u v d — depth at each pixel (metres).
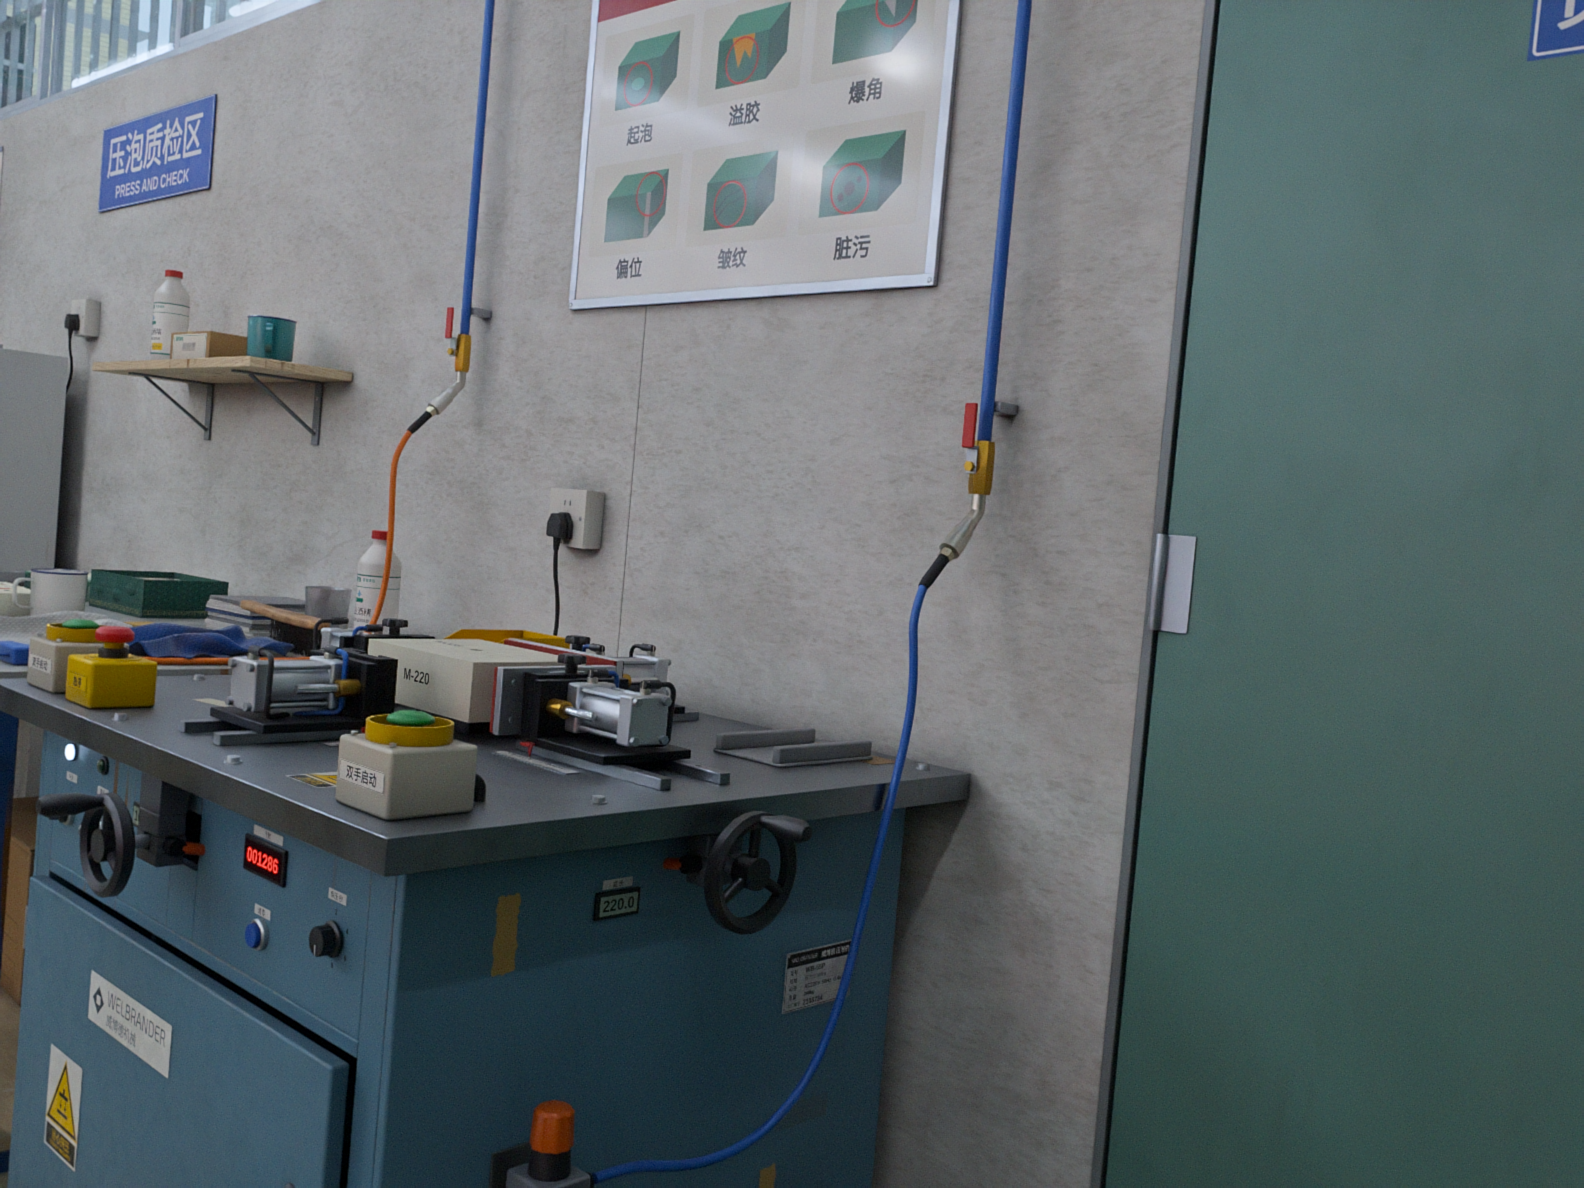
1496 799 1.260
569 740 1.494
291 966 1.288
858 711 1.773
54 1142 1.589
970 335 1.674
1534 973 1.235
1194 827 1.455
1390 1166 1.313
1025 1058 1.590
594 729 1.489
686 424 2.007
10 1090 2.016
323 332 2.717
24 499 3.401
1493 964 1.258
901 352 1.745
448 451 2.414
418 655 1.620
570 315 2.197
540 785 1.353
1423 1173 1.293
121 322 3.370
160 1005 1.419
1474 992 1.268
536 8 2.283
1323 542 1.374
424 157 2.494
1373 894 1.331
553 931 1.285
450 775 1.188
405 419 2.509
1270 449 1.413
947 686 1.680
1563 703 1.227
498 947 1.242
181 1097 1.380
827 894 1.557
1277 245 1.416
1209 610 1.452
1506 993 1.250
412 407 2.495
